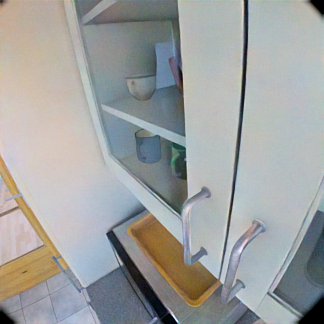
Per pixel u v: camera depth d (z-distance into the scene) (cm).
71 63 49.7
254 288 22.7
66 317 142.4
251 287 23.2
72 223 67.5
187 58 18.4
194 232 30.8
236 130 17.0
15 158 49.7
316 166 12.2
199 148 22.1
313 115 11.3
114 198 74.7
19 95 45.2
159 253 63.9
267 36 11.7
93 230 74.2
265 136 14.8
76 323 138.0
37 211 61.5
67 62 49.0
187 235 24.4
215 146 19.8
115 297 77.9
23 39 41.2
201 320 45.0
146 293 53.3
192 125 21.6
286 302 19.3
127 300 76.4
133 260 63.3
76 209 66.5
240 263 23.5
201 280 54.1
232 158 18.5
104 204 72.9
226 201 21.6
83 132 58.6
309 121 11.6
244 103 15.3
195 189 25.9
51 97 49.9
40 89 47.6
